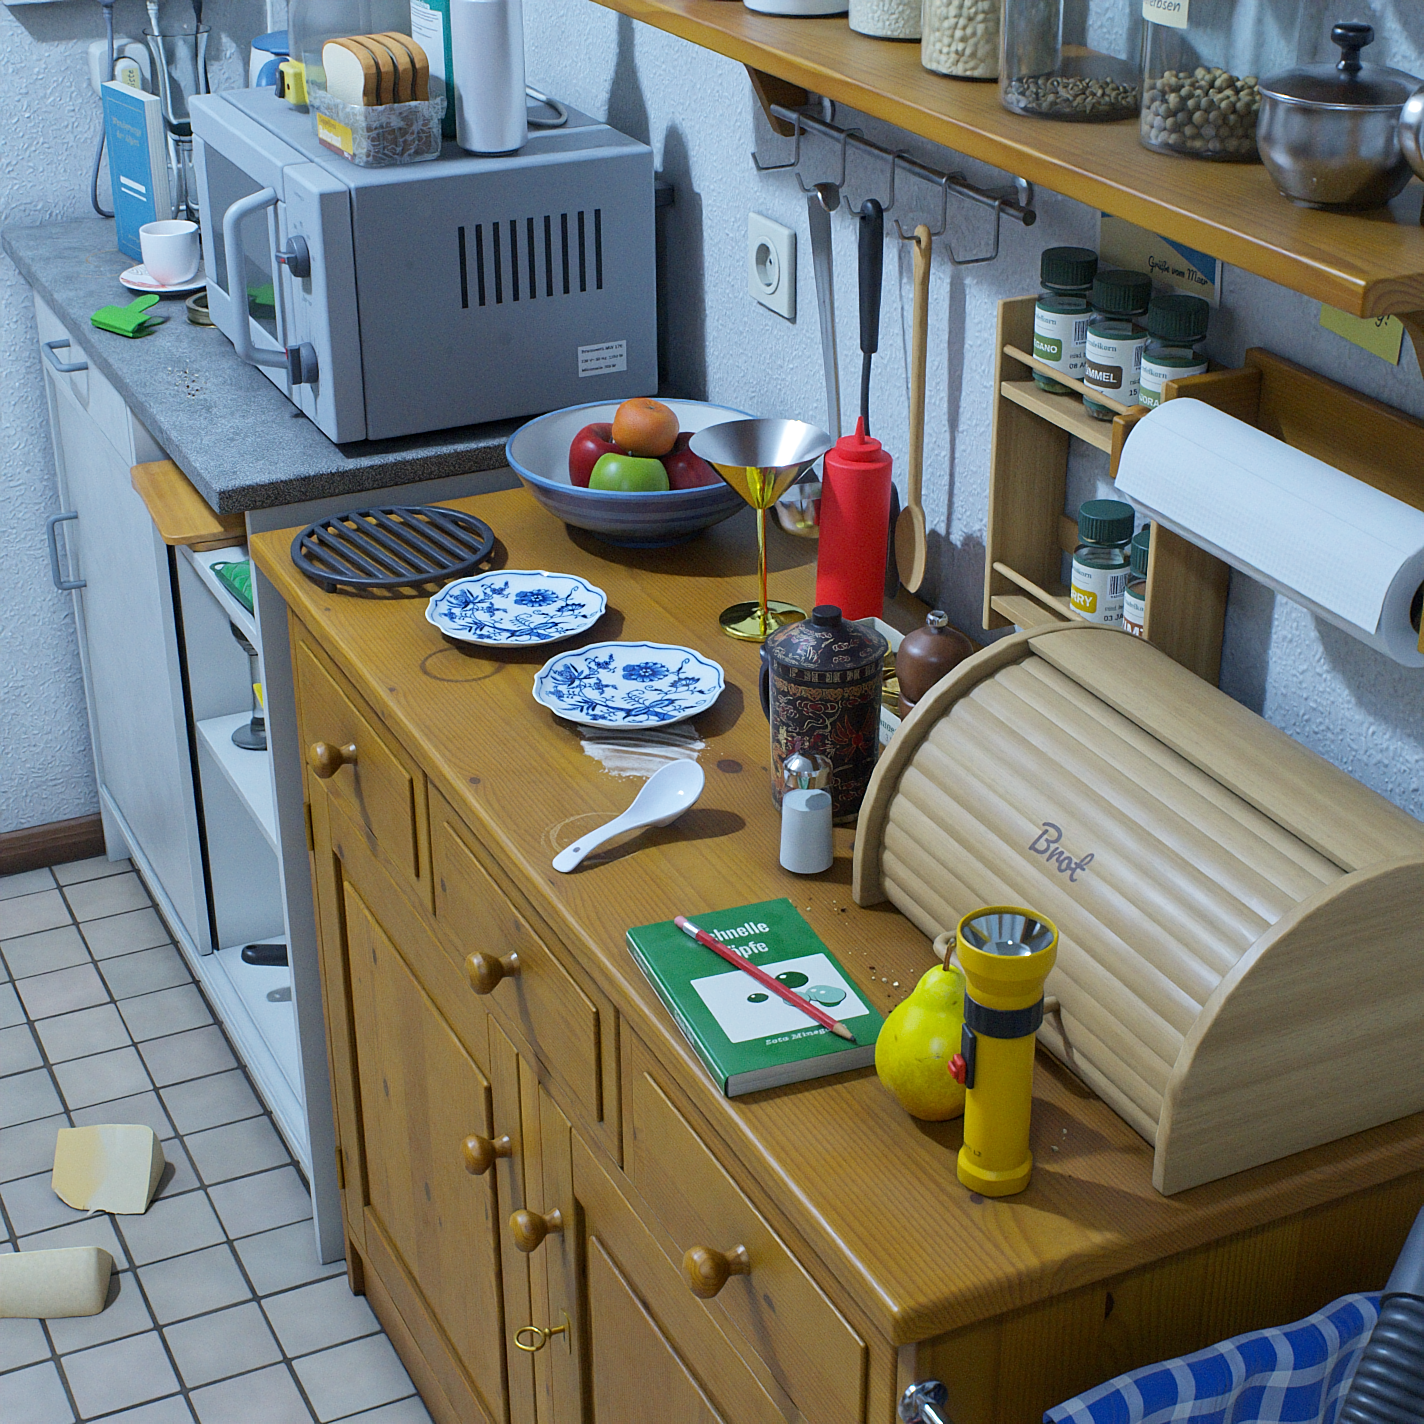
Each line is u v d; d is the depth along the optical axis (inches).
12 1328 100.57
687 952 61.45
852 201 81.86
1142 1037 54.18
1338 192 51.29
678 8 72.94
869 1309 51.22
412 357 89.96
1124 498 70.65
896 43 68.07
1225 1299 55.78
